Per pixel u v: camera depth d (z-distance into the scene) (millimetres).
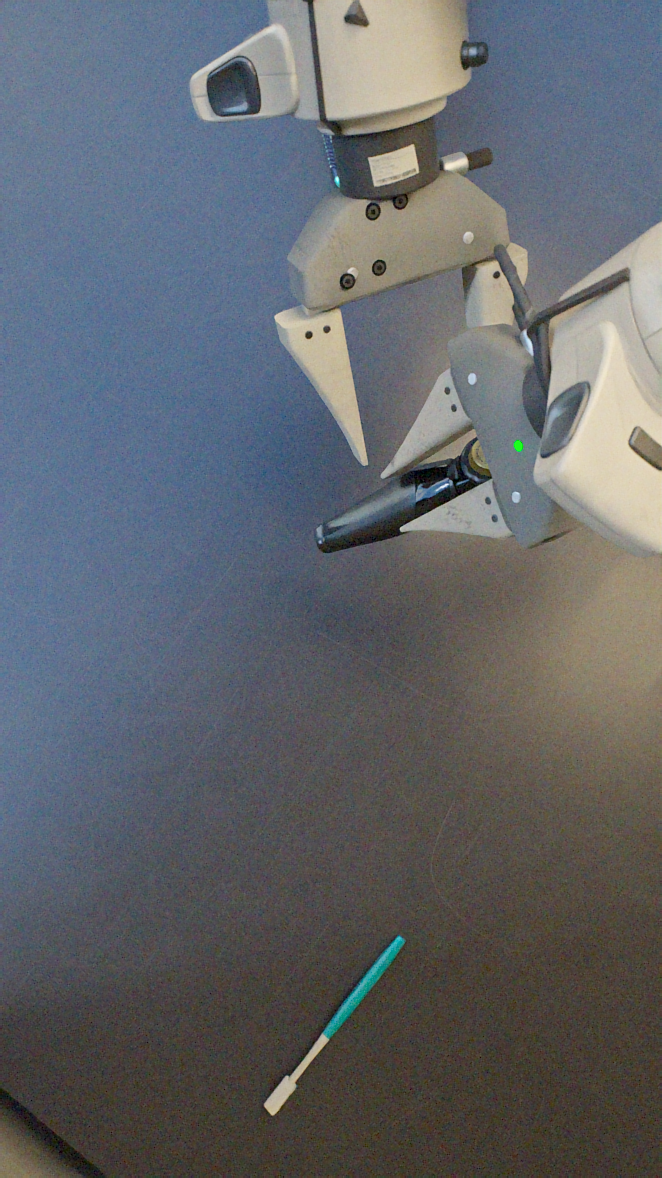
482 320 461
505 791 737
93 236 779
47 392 768
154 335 771
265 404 766
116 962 728
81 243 779
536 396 383
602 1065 719
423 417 472
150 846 736
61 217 781
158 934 730
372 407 765
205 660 748
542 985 724
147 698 746
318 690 745
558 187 780
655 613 748
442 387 451
